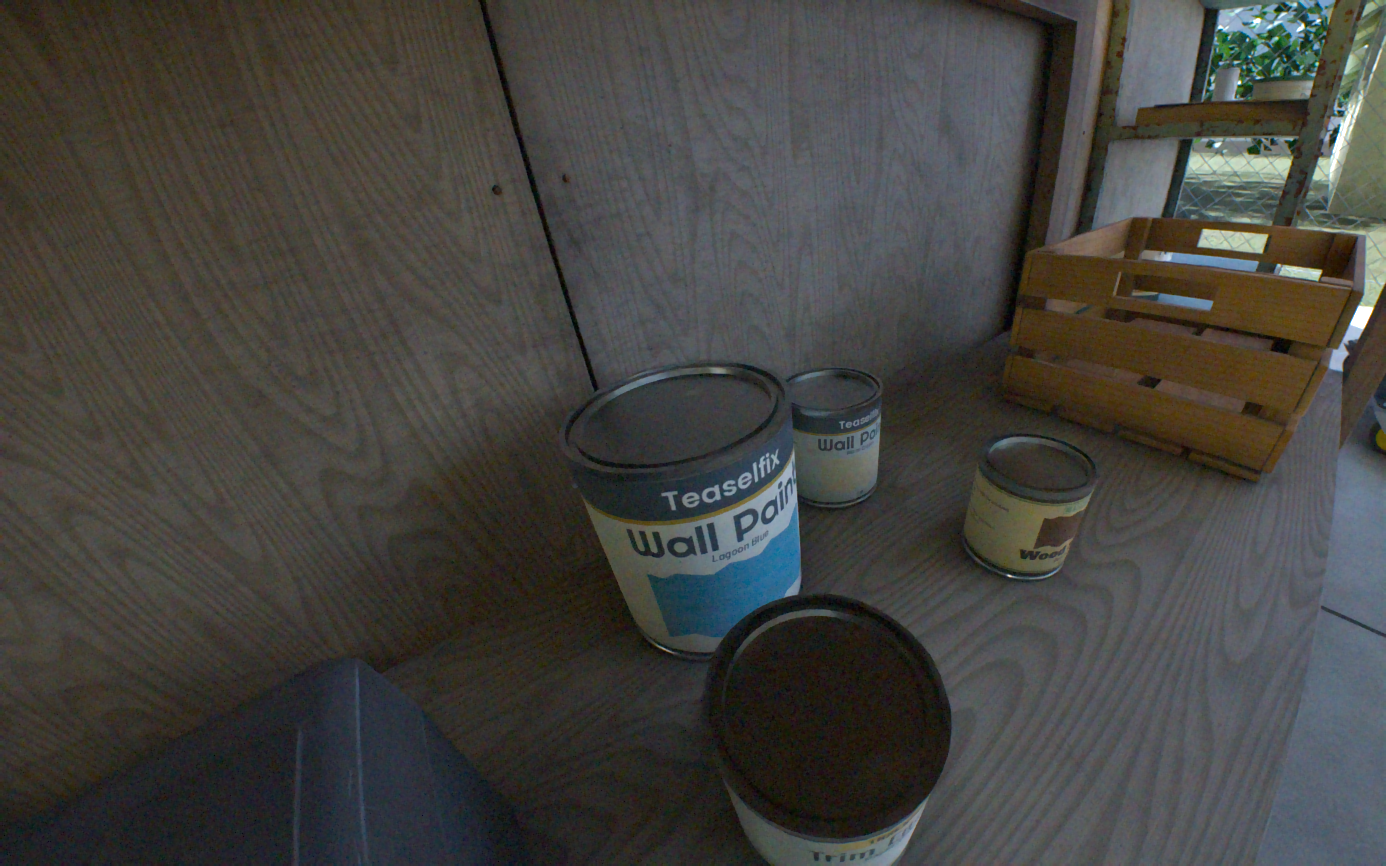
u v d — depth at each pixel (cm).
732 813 24.5
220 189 23.3
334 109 25.3
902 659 19.9
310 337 29.2
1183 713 24.3
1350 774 30.3
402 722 17.5
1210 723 23.4
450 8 26.6
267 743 13.2
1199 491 40.0
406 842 12.9
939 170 62.6
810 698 19.0
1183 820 19.8
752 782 16.0
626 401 33.7
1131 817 20.6
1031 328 53.3
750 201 46.5
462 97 29.2
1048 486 31.4
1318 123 59.5
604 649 35.6
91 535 24.1
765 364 56.6
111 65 17.7
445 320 34.2
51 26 15.7
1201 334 59.8
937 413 60.3
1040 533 32.2
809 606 22.6
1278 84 81.2
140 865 9.5
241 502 29.8
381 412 33.8
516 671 34.7
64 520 22.8
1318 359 32.4
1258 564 31.8
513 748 29.2
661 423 29.7
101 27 16.8
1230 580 31.3
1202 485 40.6
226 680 32.6
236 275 25.4
